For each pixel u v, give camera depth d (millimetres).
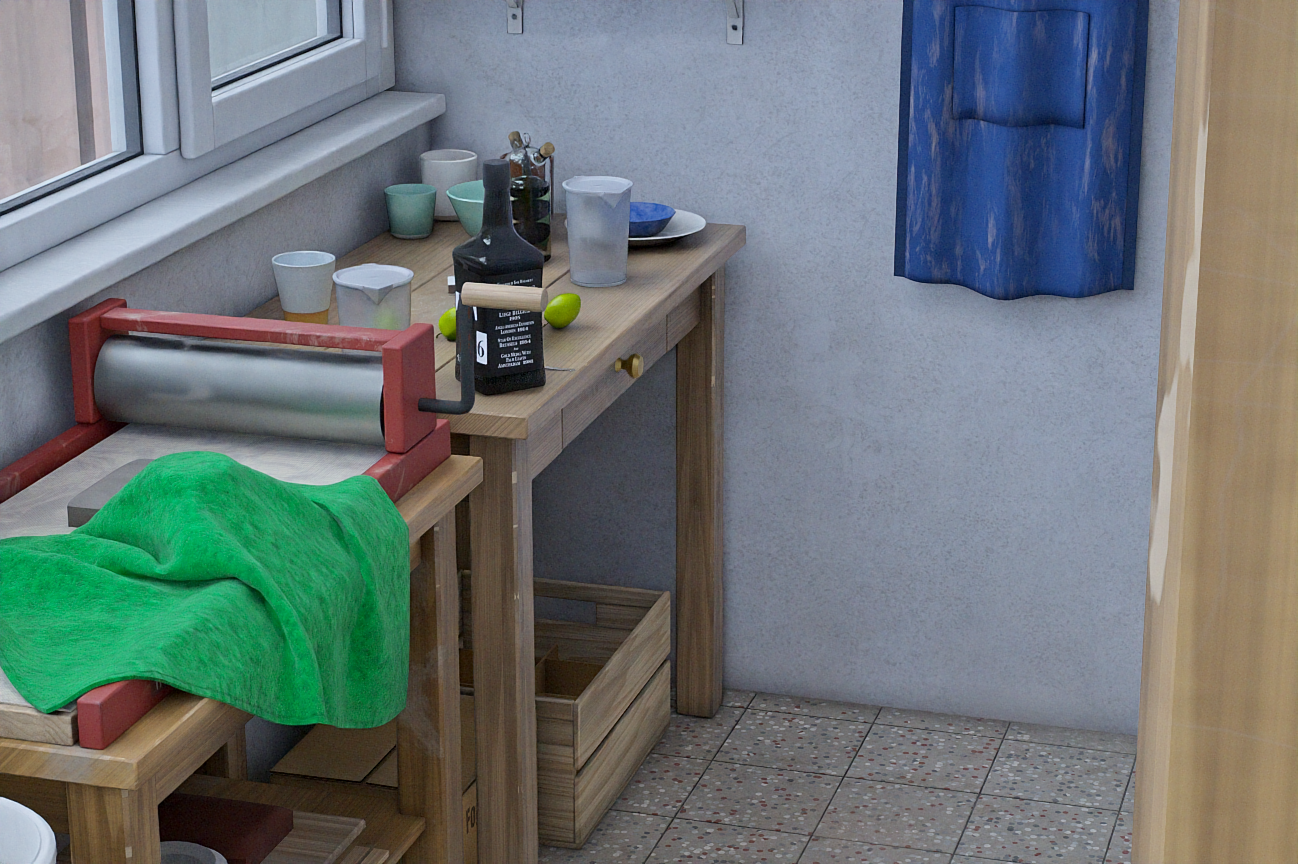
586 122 4083
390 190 3951
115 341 3071
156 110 3419
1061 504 4044
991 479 4065
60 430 3121
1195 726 224
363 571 2765
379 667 2796
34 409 3059
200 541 2592
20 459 2960
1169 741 225
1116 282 3886
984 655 4151
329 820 3139
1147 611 225
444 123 4150
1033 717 4158
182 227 3288
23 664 2421
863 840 3783
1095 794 3923
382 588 2822
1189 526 219
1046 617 4104
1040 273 3908
